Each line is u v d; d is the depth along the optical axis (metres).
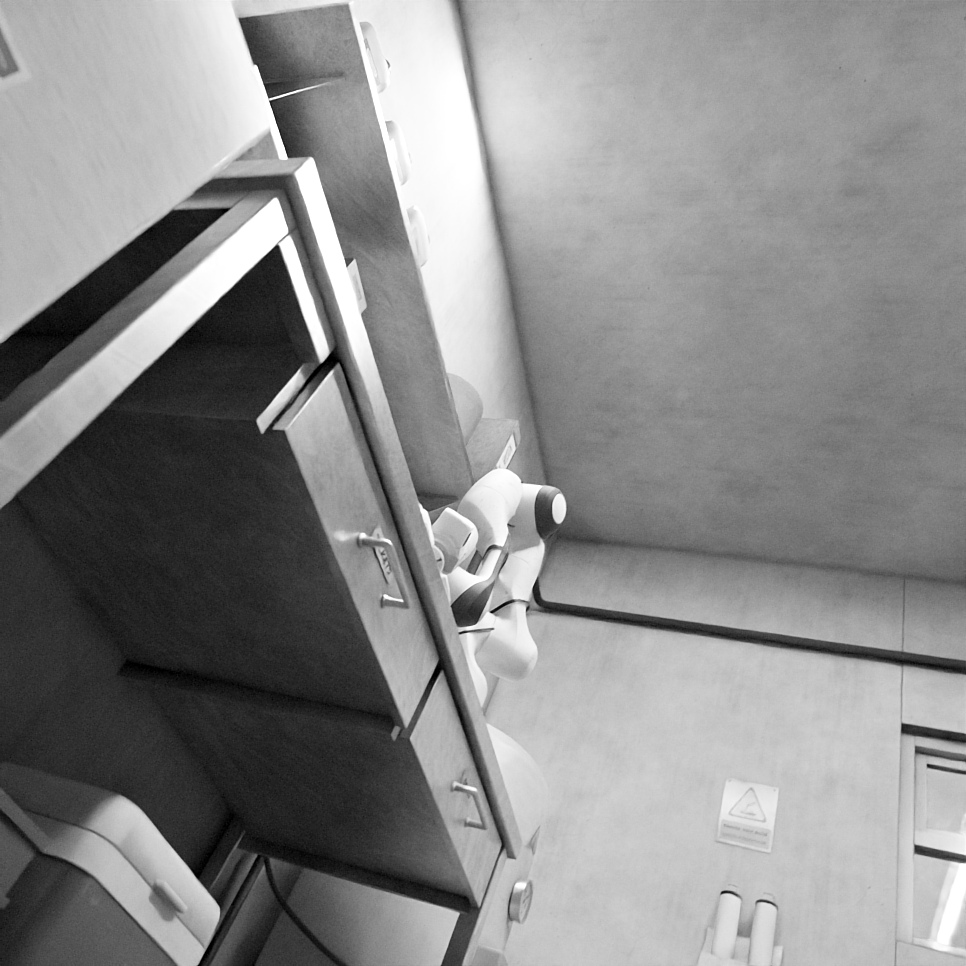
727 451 3.230
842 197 2.516
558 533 3.817
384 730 1.264
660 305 2.935
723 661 3.189
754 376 2.989
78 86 0.619
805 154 2.475
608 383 3.213
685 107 2.502
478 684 1.829
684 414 3.188
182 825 1.729
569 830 2.814
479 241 2.809
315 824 1.634
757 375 2.983
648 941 2.520
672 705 3.090
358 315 1.007
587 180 2.740
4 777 1.045
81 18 0.617
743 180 2.579
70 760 1.458
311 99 1.735
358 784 1.459
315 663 1.247
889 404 2.887
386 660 1.182
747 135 2.494
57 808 0.996
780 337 2.863
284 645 1.243
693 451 3.282
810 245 2.636
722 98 2.454
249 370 0.993
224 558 1.149
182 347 1.065
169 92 0.698
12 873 0.832
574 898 2.649
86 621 1.464
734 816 2.745
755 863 2.629
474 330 2.832
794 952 2.428
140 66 0.669
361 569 1.100
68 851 0.951
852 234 2.574
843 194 2.510
